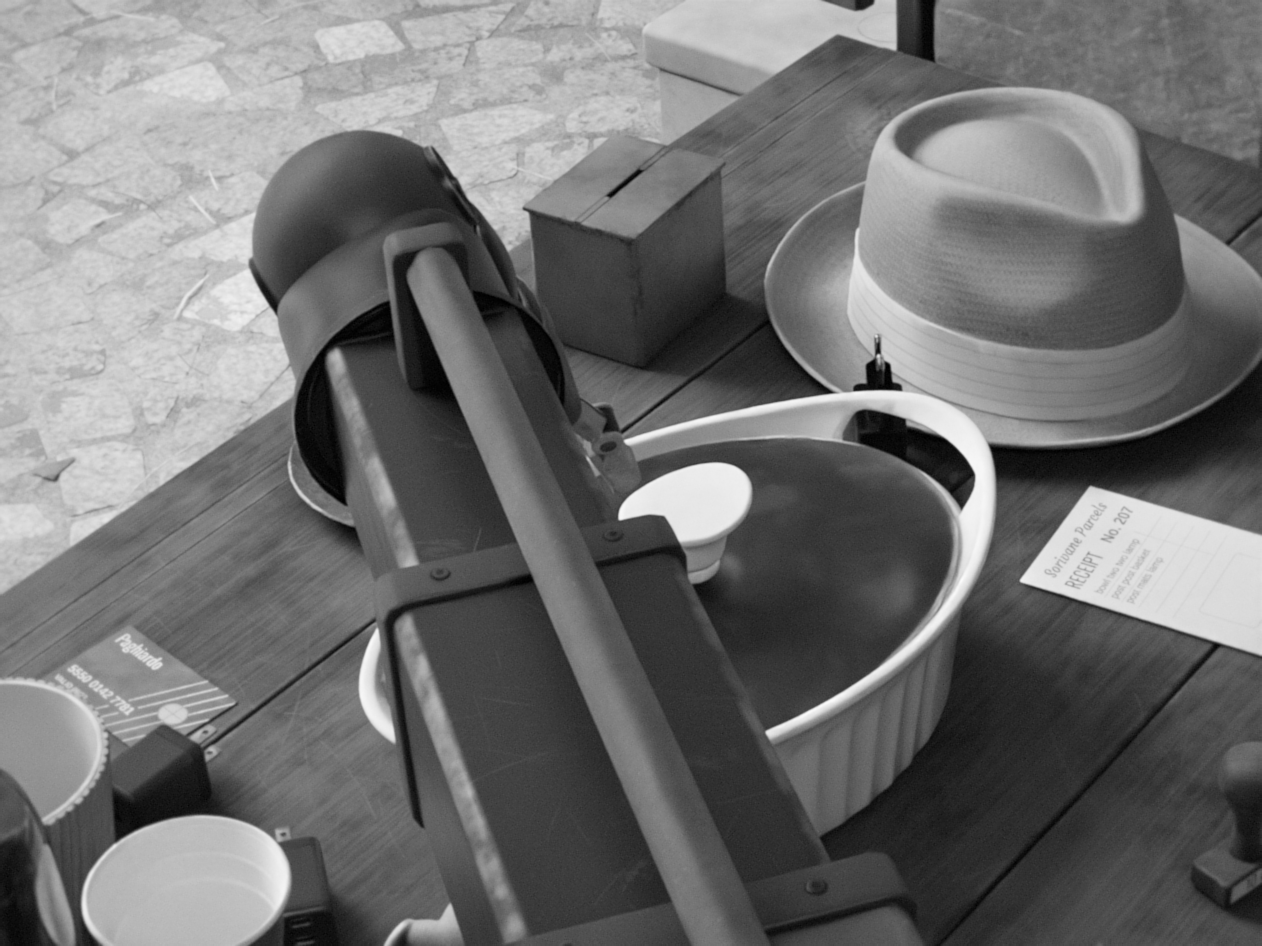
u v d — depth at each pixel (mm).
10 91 3639
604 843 609
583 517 721
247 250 3258
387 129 3480
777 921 573
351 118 3511
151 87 3618
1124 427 1398
